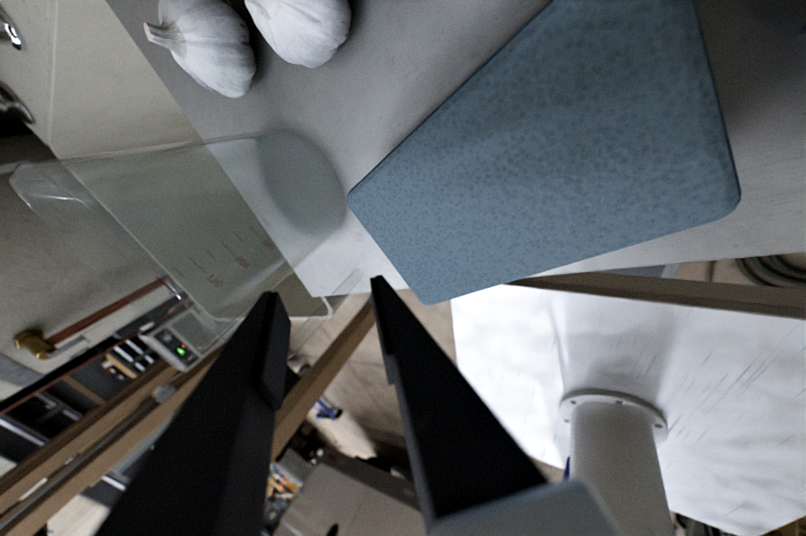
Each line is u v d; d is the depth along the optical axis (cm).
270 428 6.8
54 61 36.9
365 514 253.5
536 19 8.7
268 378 6.6
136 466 422.2
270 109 21.3
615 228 11.2
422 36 14.3
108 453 153.5
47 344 58.1
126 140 63.7
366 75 16.7
